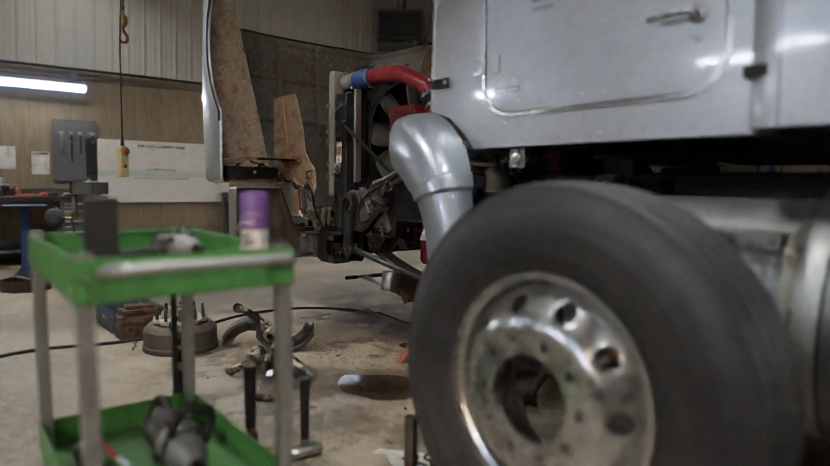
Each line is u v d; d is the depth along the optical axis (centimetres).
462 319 160.8
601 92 188.9
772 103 136.0
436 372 167.2
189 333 187.4
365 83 368.7
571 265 130.9
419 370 172.7
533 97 210.2
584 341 127.4
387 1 1110.8
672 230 115.9
